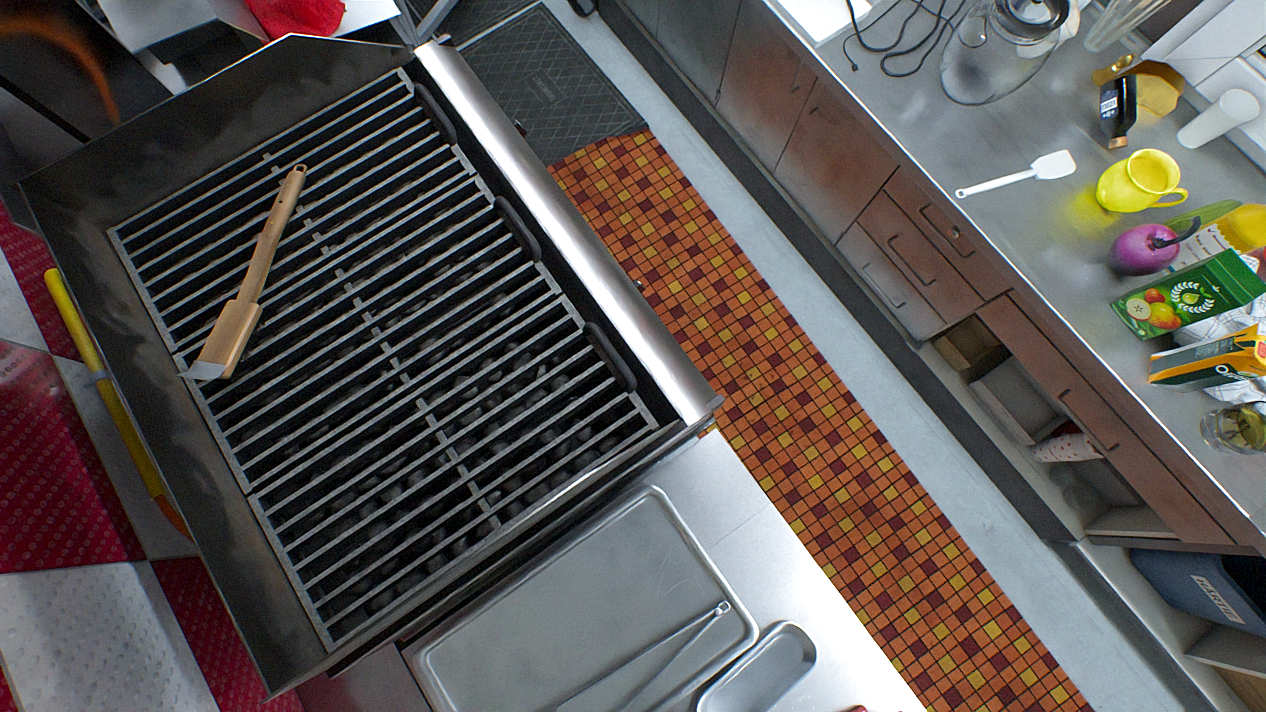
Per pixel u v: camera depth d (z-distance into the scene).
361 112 0.965
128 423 0.968
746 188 2.084
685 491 1.069
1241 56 1.140
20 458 0.787
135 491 0.942
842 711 0.979
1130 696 1.686
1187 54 1.202
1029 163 1.237
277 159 0.945
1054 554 1.782
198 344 0.866
